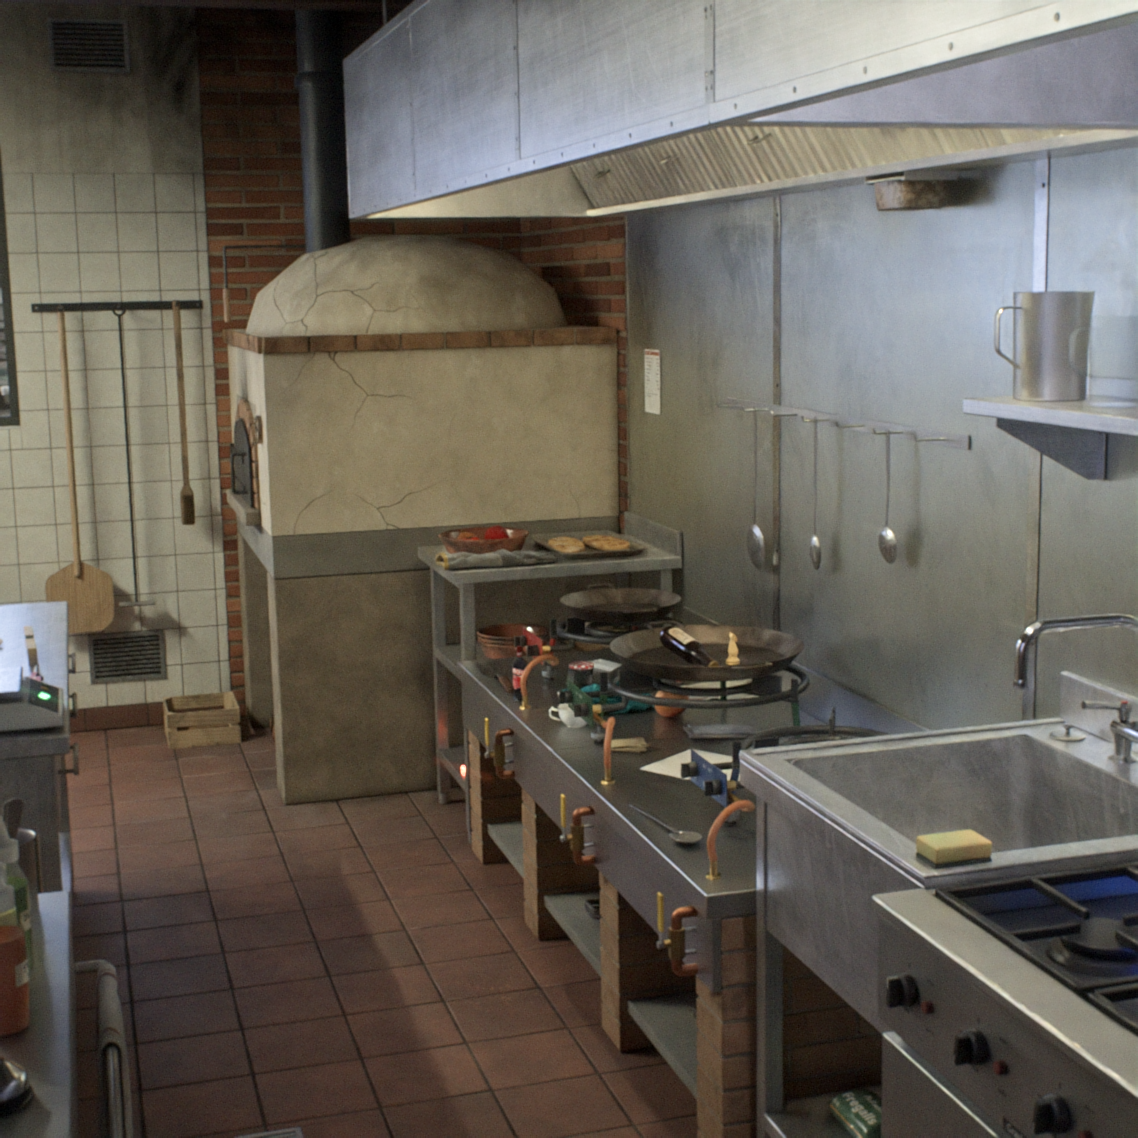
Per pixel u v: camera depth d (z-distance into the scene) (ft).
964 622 12.243
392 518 19.112
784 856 10.059
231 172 22.159
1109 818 9.844
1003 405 9.975
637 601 16.901
